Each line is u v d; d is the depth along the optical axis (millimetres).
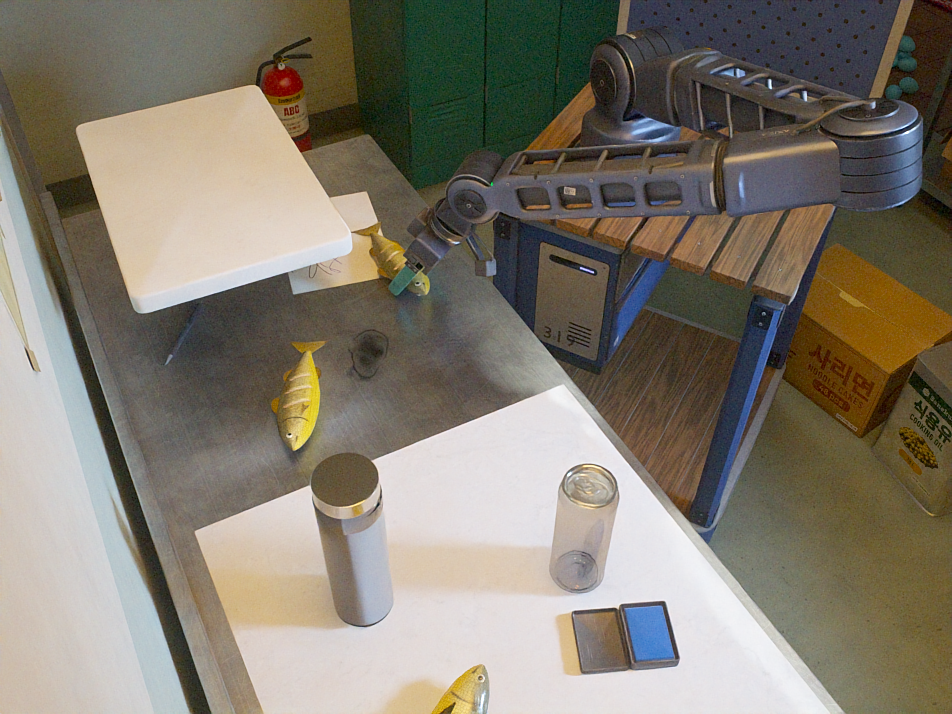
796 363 2423
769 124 1209
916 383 2100
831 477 2261
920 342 2251
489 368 1339
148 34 2795
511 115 3084
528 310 1839
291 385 1278
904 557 2100
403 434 1252
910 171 1051
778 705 986
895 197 1061
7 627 303
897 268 2823
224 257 1216
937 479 2117
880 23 1703
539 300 1801
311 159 1715
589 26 2995
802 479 2257
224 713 919
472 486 1190
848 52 1766
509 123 3100
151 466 1212
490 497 1178
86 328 1308
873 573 2071
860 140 1032
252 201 1303
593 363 1843
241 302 1437
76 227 1570
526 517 1156
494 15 2798
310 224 1266
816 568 2080
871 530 2152
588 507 959
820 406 2417
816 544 2125
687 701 989
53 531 483
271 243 1237
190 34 2858
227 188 1325
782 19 1789
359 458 920
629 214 1181
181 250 1226
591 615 1058
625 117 1525
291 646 1033
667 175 1121
